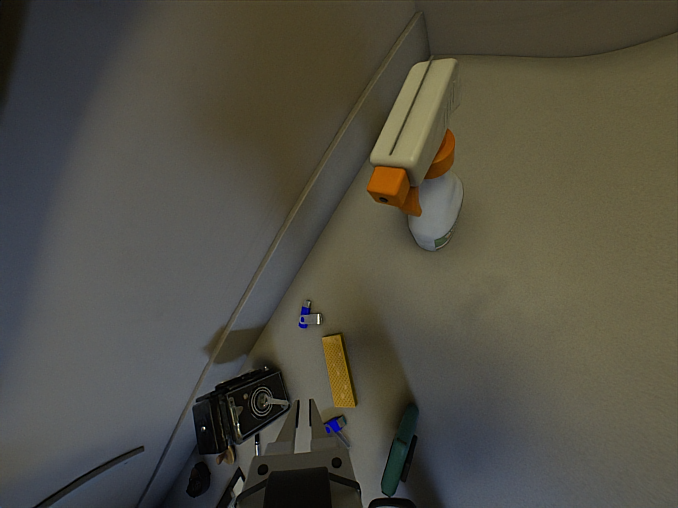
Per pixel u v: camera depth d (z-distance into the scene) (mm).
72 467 230
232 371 395
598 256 158
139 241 183
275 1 154
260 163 238
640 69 164
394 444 158
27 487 202
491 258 218
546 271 184
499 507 149
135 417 276
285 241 318
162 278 218
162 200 182
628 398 126
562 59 205
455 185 158
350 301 309
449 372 213
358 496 73
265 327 400
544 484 138
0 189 100
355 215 344
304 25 184
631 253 142
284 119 230
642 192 145
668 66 156
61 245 134
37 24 85
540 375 164
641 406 123
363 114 296
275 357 366
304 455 98
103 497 308
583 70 190
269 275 331
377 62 278
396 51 272
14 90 89
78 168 123
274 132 230
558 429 143
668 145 144
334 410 277
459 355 212
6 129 92
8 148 95
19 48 85
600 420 131
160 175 170
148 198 172
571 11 172
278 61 189
